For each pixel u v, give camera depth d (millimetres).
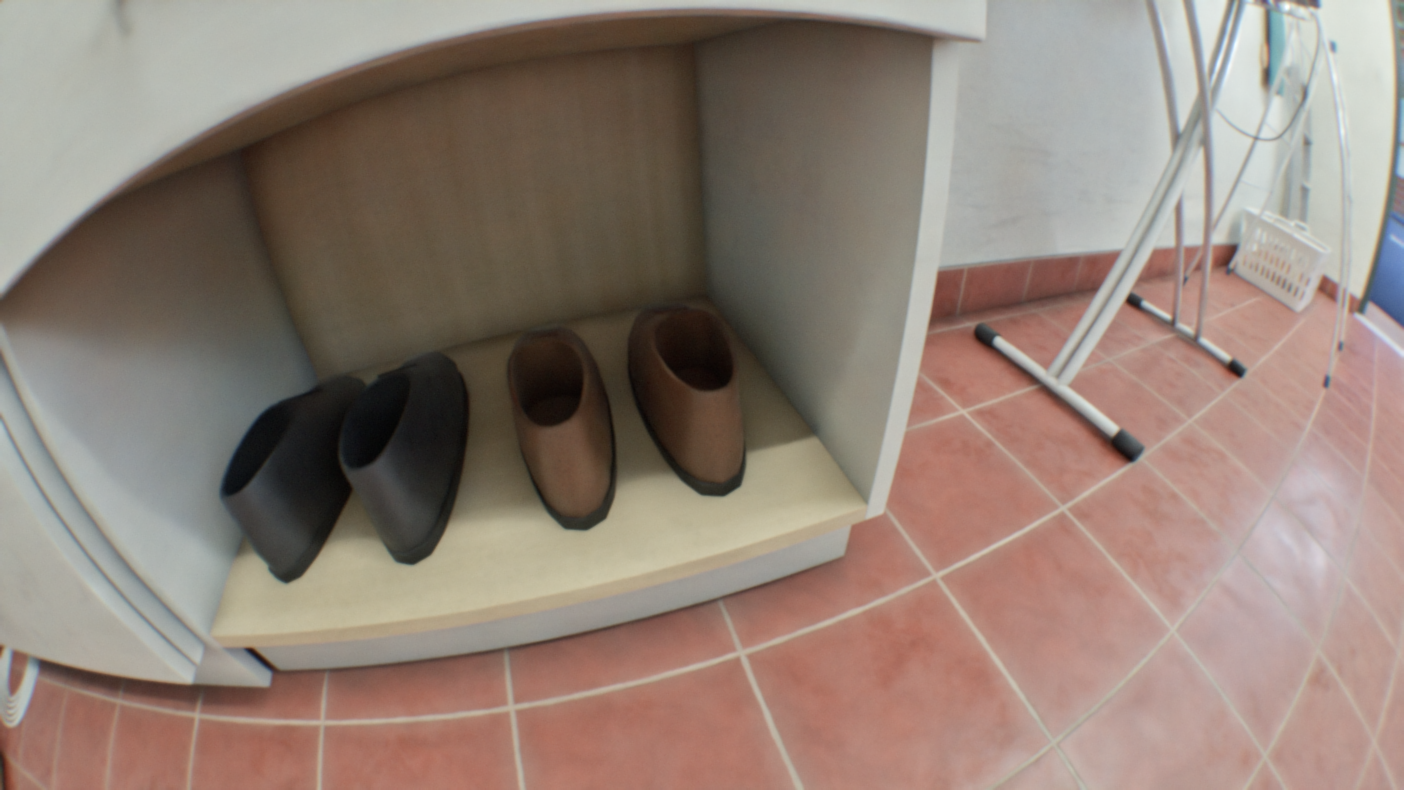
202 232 310
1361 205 787
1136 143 797
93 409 159
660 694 354
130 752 159
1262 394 600
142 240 218
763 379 508
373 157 446
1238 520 397
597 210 575
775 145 378
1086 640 341
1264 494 415
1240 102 843
